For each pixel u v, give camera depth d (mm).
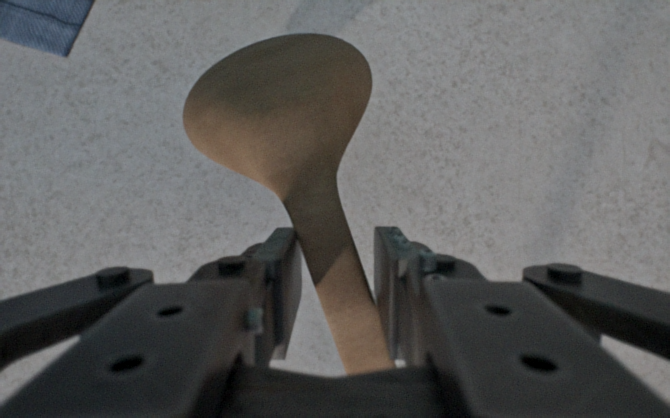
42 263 178
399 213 180
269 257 75
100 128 184
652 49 186
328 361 174
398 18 188
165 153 183
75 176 182
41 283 177
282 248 82
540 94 184
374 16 188
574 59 186
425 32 187
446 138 183
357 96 119
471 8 188
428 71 186
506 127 183
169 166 182
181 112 184
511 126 183
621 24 187
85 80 186
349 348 105
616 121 183
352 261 100
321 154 103
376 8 189
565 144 182
